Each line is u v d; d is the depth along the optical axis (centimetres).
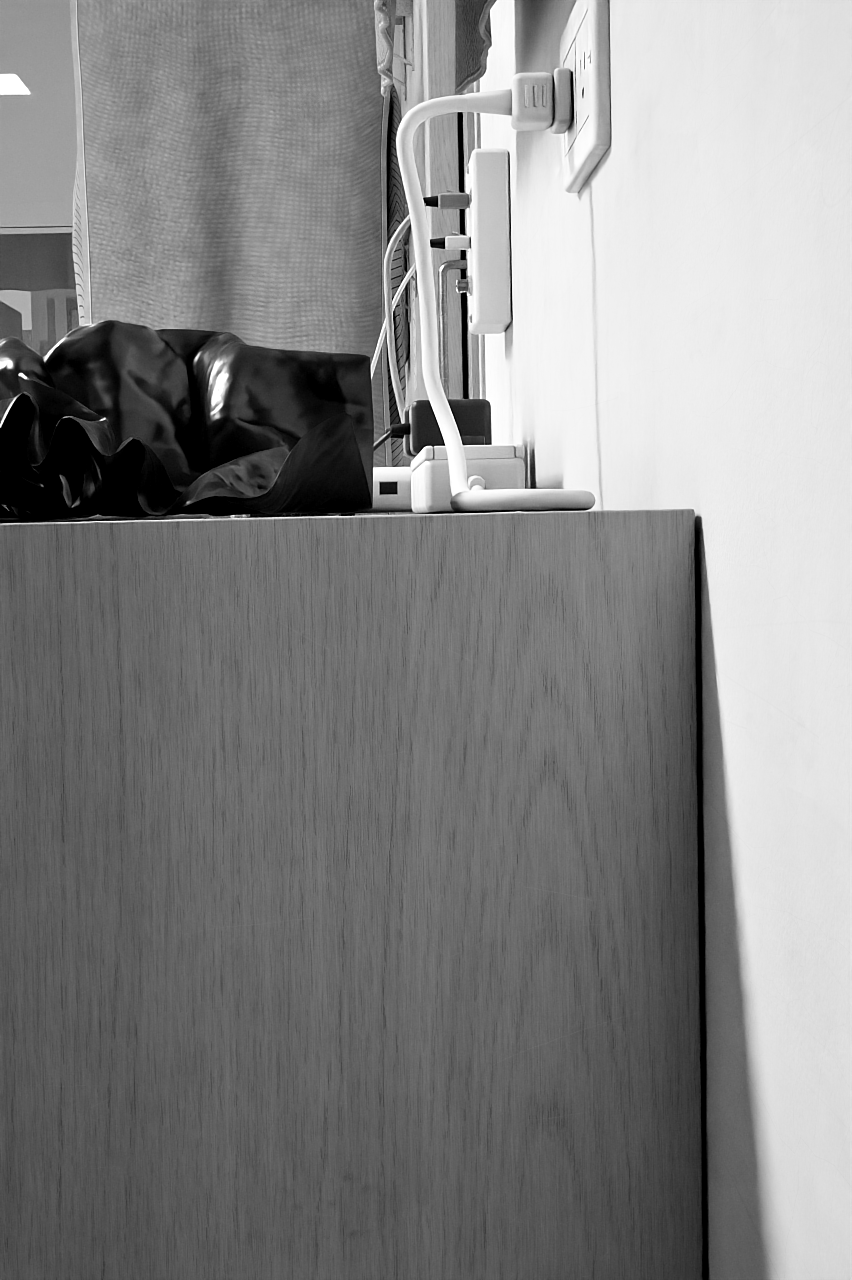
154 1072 58.0
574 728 57.8
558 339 96.8
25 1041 57.8
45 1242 58.3
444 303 239.6
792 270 44.7
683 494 60.6
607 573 57.5
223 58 259.2
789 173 44.8
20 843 57.3
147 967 57.8
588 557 57.4
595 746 57.9
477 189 123.9
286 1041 58.1
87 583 56.9
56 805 57.3
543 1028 58.4
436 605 57.3
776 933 48.3
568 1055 58.5
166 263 260.5
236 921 57.8
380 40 110.9
